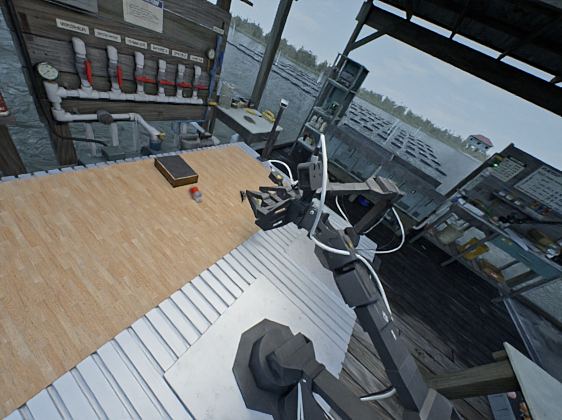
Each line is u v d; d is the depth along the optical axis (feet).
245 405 1.553
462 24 8.466
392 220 10.878
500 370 3.407
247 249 2.703
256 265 2.556
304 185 1.098
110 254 1.964
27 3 2.691
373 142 11.835
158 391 1.451
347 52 10.995
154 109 4.872
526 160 8.775
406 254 9.742
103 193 2.411
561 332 10.369
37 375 1.288
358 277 0.925
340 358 2.103
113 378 1.436
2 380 1.224
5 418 1.144
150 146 4.458
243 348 1.794
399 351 0.923
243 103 6.901
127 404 1.378
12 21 2.663
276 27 6.255
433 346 6.329
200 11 4.319
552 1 3.559
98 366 1.424
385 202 2.455
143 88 4.402
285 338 1.773
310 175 1.055
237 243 2.676
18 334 1.377
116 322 1.624
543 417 2.649
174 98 4.942
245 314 2.038
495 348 7.435
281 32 6.411
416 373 0.909
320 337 2.178
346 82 10.219
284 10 5.977
